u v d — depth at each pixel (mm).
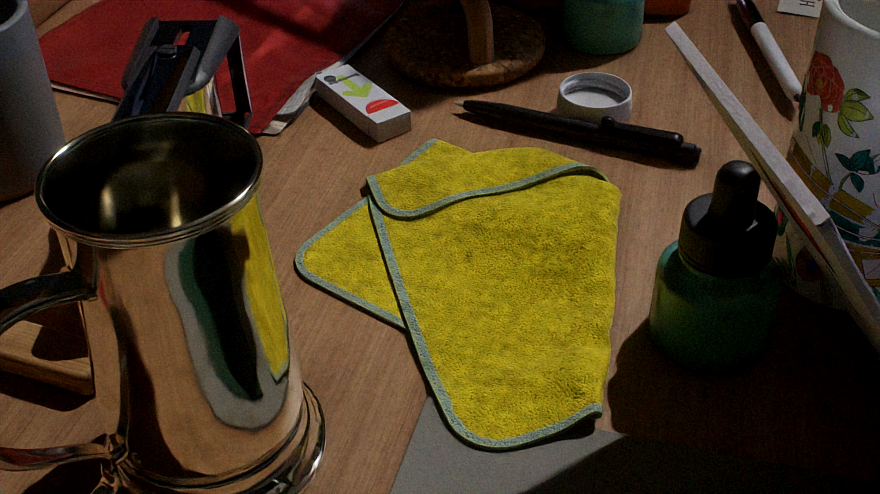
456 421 390
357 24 656
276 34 647
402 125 557
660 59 622
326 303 452
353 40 639
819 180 416
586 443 384
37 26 668
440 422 393
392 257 471
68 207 324
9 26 475
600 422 396
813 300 446
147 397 326
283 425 357
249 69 612
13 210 511
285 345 349
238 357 327
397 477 373
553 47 637
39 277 304
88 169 330
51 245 488
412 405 404
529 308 442
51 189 312
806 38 640
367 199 510
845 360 419
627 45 626
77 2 699
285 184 525
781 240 451
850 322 437
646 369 417
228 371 327
